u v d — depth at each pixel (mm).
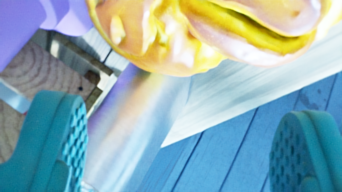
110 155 216
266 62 166
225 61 253
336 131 84
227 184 891
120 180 219
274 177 99
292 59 163
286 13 140
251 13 145
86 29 288
